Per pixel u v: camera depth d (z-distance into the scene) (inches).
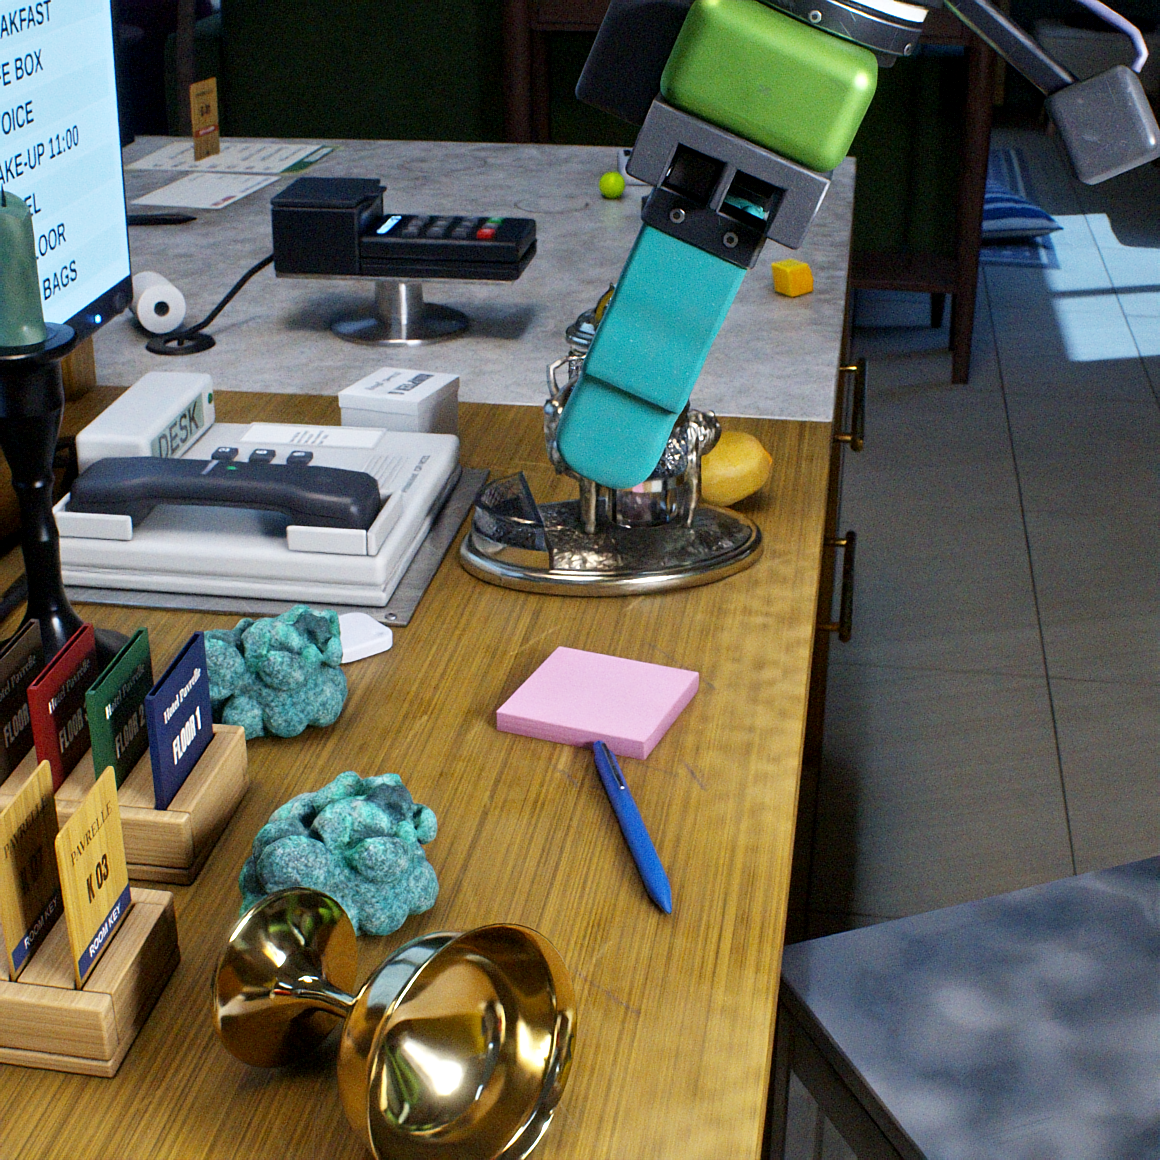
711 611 40.77
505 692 37.35
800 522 45.27
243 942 25.76
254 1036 26.08
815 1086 39.09
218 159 82.48
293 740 35.54
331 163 81.67
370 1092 24.70
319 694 35.26
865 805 91.45
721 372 55.51
